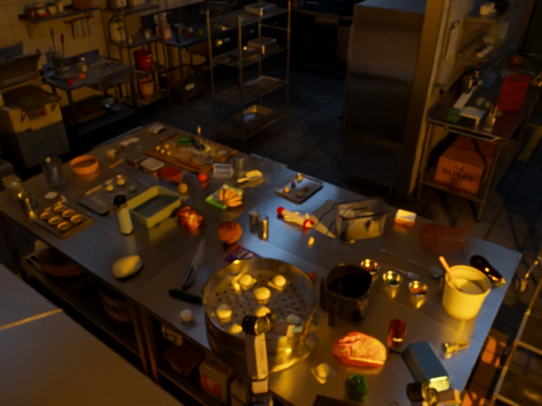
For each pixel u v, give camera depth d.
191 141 3.880
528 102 4.478
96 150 3.897
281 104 6.715
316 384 2.055
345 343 2.130
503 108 4.317
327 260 2.735
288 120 6.258
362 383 1.968
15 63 4.626
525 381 2.633
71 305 3.264
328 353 2.191
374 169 4.630
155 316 2.422
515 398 2.546
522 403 2.522
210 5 7.312
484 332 2.282
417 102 4.055
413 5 3.953
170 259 2.754
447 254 2.768
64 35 5.594
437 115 4.238
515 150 5.008
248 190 3.368
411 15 3.762
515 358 3.090
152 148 3.862
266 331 1.839
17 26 5.129
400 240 2.881
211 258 2.759
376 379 2.072
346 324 2.335
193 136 4.041
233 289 2.471
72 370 0.653
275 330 1.846
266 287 2.350
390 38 3.950
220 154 3.762
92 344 0.717
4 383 0.602
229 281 2.388
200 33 6.489
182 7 6.875
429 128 4.414
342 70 7.922
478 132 3.949
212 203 3.220
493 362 3.067
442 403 1.772
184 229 2.993
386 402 1.978
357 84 4.331
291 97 6.932
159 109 6.599
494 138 3.879
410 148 4.290
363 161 4.668
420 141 4.309
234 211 3.153
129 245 2.864
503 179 4.971
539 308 3.453
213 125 6.146
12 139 4.946
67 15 5.290
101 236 2.940
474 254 2.765
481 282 2.366
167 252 2.807
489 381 2.949
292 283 2.372
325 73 7.830
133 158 3.615
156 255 2.785
